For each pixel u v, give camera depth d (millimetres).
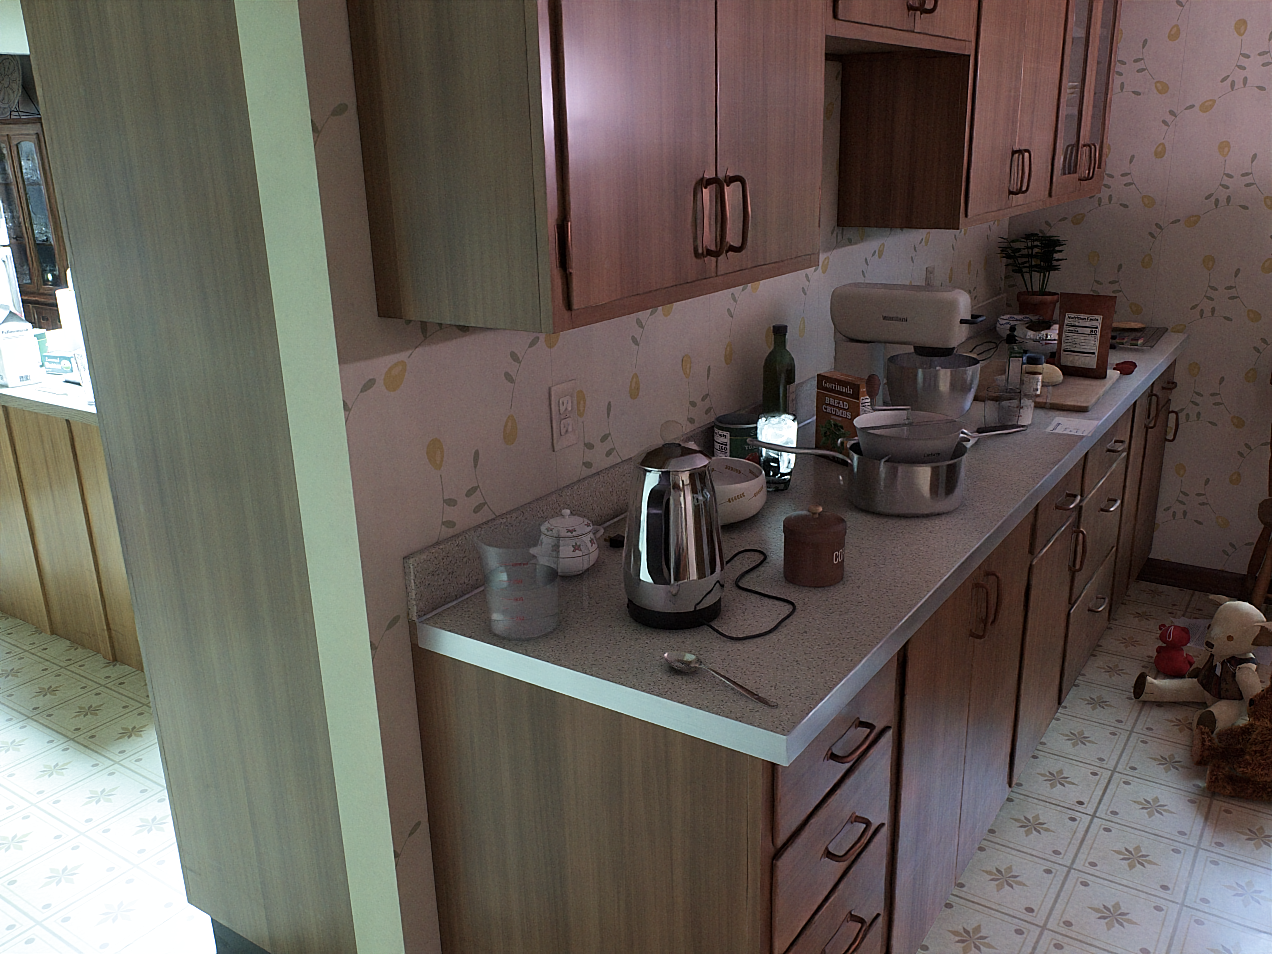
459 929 1764
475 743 1612
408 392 1554
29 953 2255
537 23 1208
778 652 1488
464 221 1347
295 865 1954
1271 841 2502
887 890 1834
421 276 1414
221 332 1648
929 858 1988
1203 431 3711
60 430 3301
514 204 1295
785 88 1685
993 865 2446
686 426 2220
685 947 1476
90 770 2912
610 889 1530
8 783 2862
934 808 1964
